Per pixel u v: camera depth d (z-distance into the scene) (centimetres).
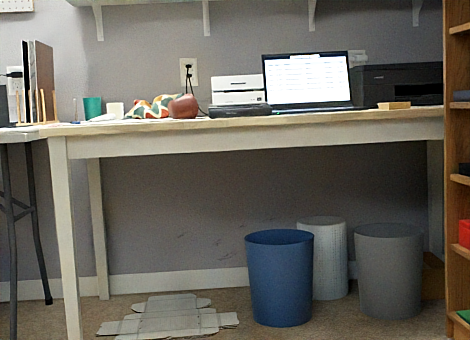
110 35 245.0
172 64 247.6
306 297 212.2
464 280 192.4
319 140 192.3
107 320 226.4
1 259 253.9
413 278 211.0
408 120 192.9
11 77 241.6
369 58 251.1
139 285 257.2
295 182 255.9
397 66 214.4
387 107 192.5
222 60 248.3
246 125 187.1
